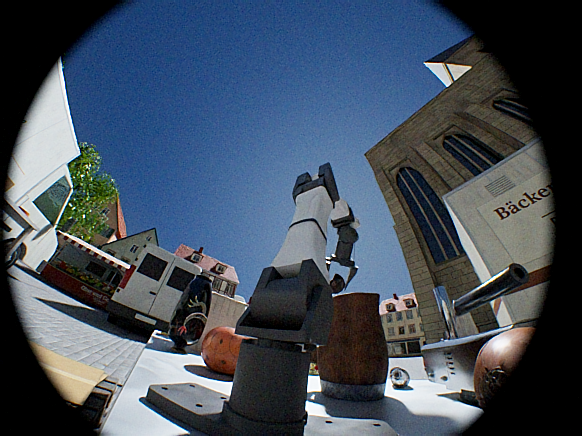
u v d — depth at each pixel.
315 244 0.208
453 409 0.102
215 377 0.228
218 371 0.260
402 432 0.082
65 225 2.677
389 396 0.191
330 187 0.324
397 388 0.237
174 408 0.084
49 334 0.900
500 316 1.456
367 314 0.259
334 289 0.510
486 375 0.057
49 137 1.608
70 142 2.065
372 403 0.165
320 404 0.167
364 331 0.237
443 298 0.239
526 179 1.140
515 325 0.085
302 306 0.135
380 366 0.201
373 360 0.204
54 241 2.626
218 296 0.631
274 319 0.149
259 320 0.159
